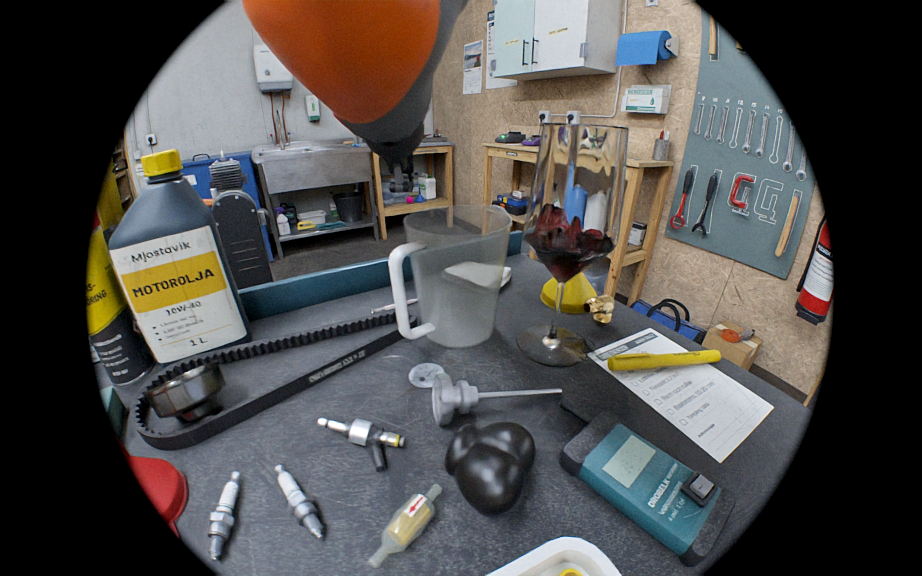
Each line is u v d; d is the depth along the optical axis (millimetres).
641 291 1932
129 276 278
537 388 332
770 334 1348
